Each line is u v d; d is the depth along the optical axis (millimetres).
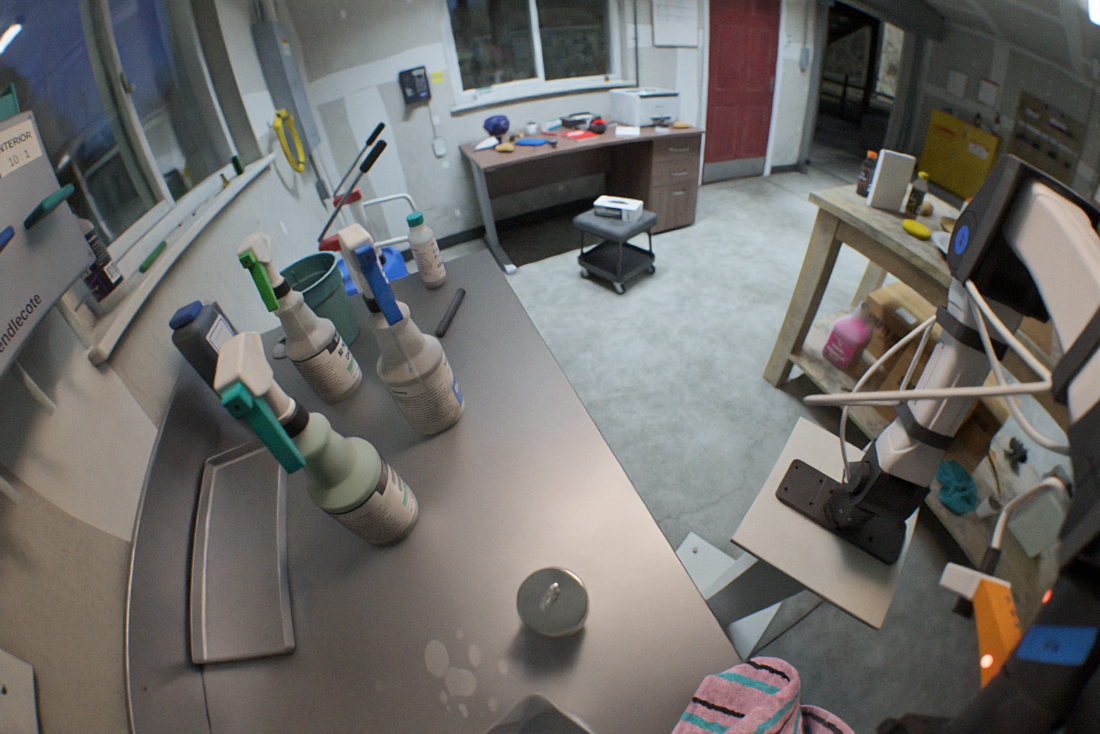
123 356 357
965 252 203
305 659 308
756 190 3237
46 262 151
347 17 1487
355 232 333
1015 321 183
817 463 475
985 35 1908
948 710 540
